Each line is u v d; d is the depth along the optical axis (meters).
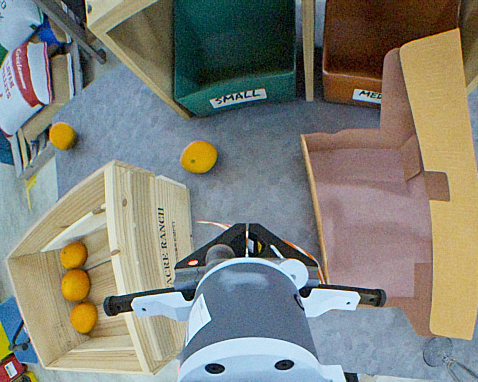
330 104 0.143
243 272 0.072
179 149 0.200
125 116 0.131
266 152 0.211
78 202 0.138
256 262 0.078
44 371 1.952
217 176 0.239
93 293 0.368
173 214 0.237
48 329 0.299
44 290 0.263
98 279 0.347
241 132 0.187
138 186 0.137
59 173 0.171
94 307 0.378
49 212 0.119
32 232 0.133
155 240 0.219
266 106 0.153
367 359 0.406
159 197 0.194
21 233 0.781
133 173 0.121
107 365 0.284
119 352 0.330
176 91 0.096
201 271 0.099
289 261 0.087
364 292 0.118
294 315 0.070
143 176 0.136
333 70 0.097
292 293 0.080
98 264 0.325
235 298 0.064
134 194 0.138
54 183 0.595
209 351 0.054
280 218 0.280
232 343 0.054
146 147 0.186
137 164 0.206
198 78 0.103
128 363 0.286
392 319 0.352
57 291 0.302
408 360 0.394
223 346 0.054
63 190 0.202
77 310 0.335
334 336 0.389
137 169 0.135
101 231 0.280
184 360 0.061
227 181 0.245
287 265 0.086
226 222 0.289
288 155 0.213
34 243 0.168
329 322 0.374
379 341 0.381
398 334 0.367
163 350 0.257
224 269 0.075
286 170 0.230
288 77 0.093
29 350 1.087
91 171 0.192
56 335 0.327
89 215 0.198
